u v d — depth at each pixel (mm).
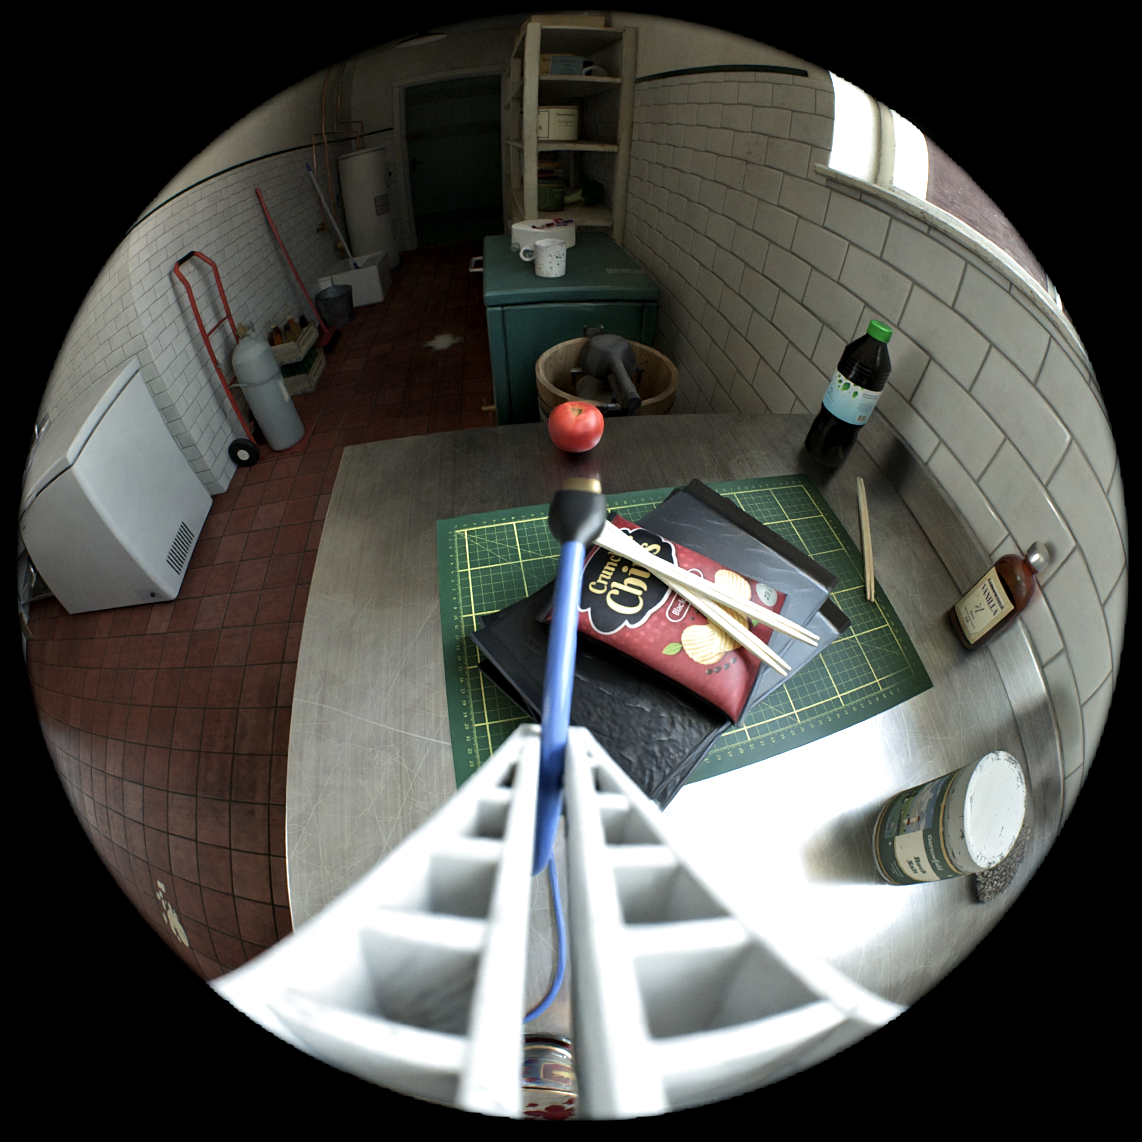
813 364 664
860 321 523
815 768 313
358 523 454
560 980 219
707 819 294
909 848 224
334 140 2332
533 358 1156
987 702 335
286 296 2243
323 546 434
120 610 1328
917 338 426
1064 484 249
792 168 525
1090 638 213
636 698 313
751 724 335
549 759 82
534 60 821
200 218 1095
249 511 1668
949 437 417
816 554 441
